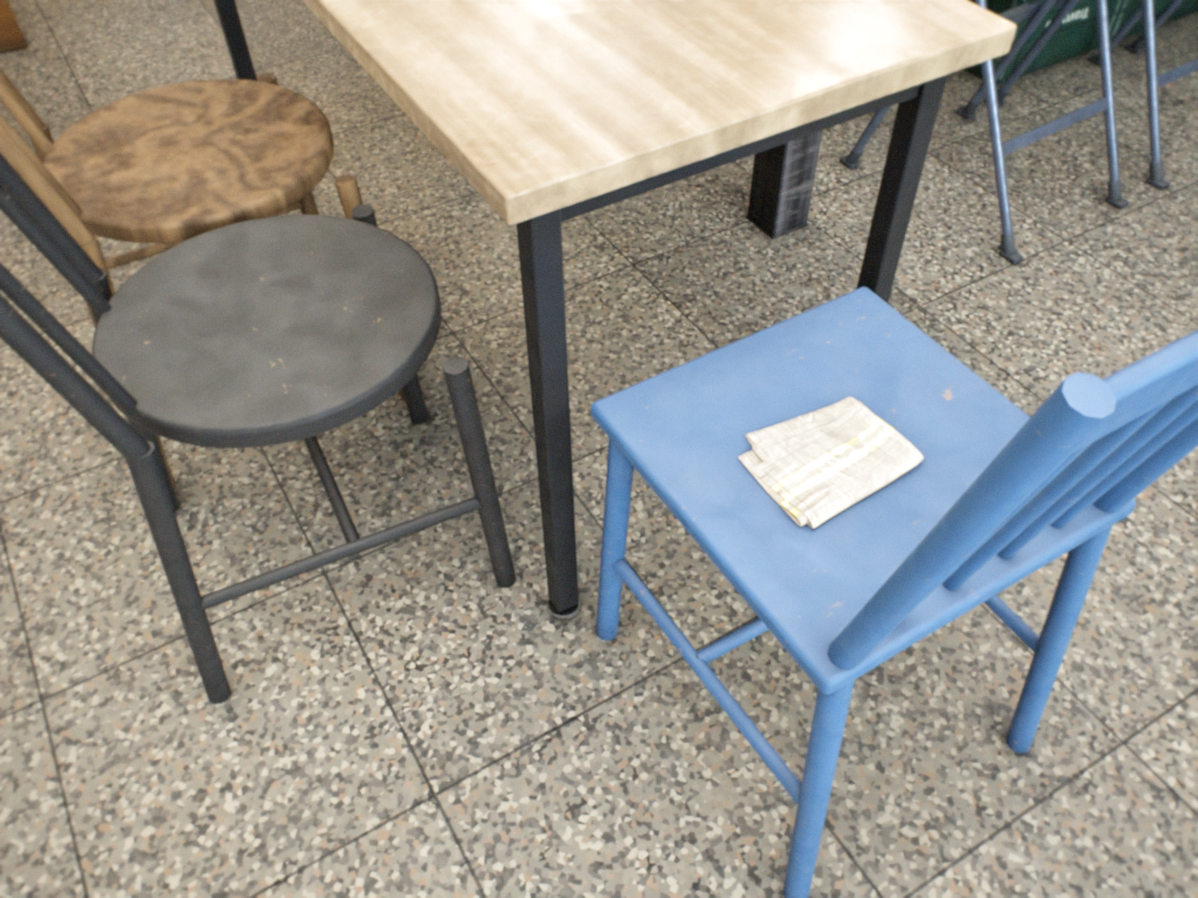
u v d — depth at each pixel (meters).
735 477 1.019
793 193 2.002
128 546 1.532
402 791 1.264
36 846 1.222
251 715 1.338
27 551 1.528
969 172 2.226
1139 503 1.576
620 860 1.204
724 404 1.091
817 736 0.946
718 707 1.340
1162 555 1.507
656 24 1.067
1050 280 1.961
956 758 1.289
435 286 1.241
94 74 2.564
